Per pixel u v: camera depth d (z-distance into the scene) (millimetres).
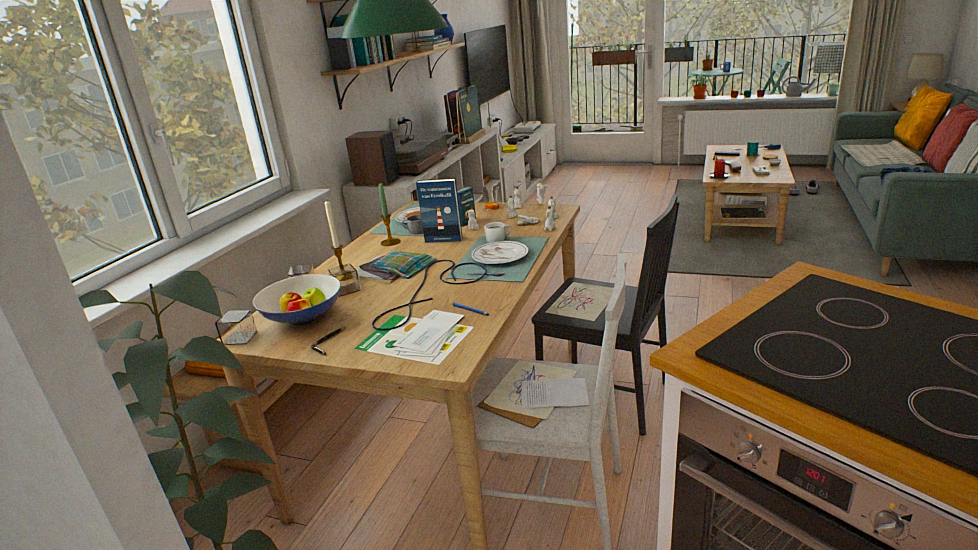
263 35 2636
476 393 1980
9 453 947
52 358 837
